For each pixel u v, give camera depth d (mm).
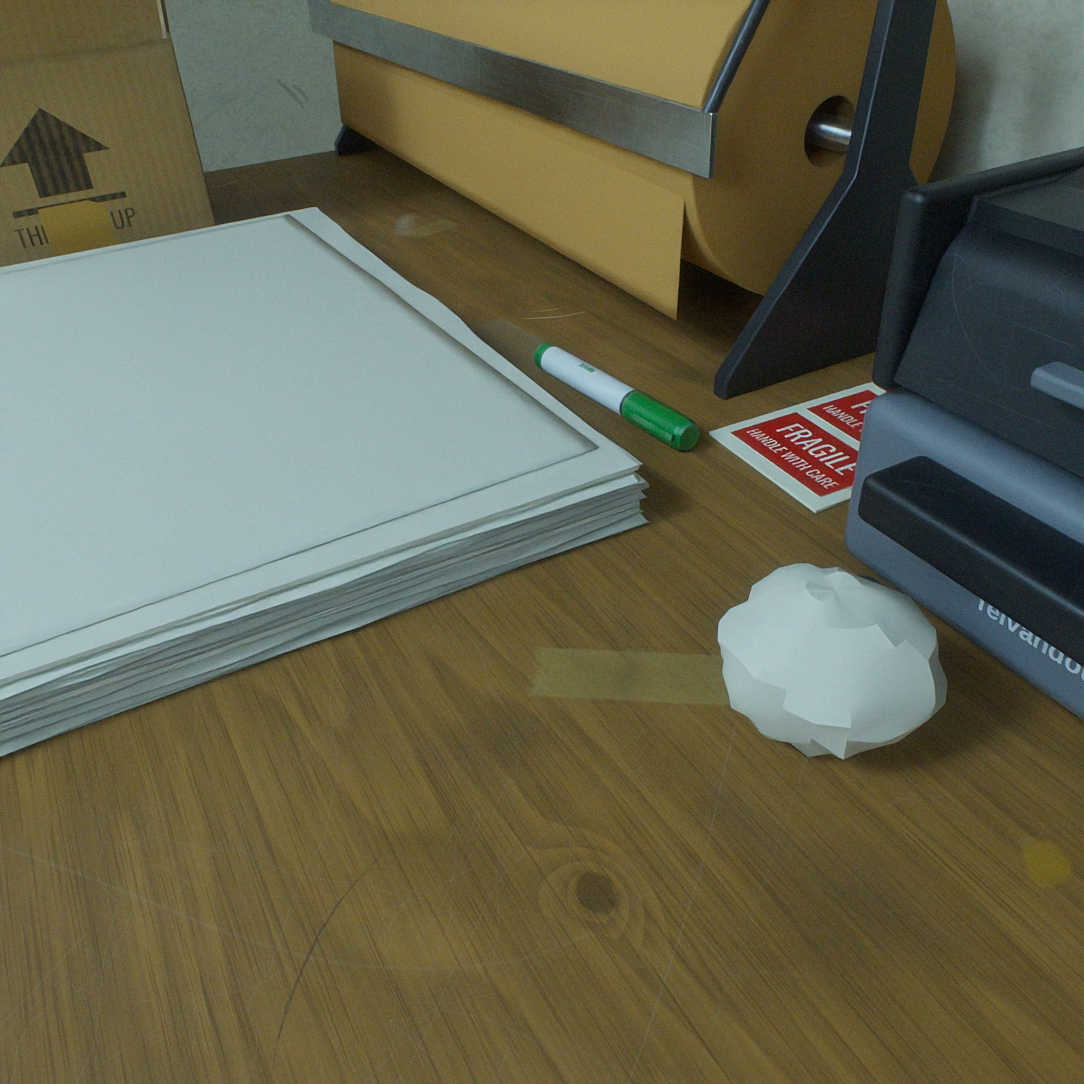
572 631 408
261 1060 268
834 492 480
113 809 342
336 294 642
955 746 348
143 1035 275
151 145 758
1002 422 337
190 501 443
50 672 361
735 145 536
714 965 285
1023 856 310
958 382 351
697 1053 264
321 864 319
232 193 966
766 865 311
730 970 283
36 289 677
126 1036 275
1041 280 323
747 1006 274
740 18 499
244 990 285
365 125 961
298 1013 278
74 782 353
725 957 286
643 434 539
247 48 1373
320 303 630
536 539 446
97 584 395
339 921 302
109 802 344
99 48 710
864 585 329
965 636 382
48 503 447
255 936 299
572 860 316
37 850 329
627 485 449
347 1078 263
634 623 410
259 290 655
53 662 360
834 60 539
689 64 519
